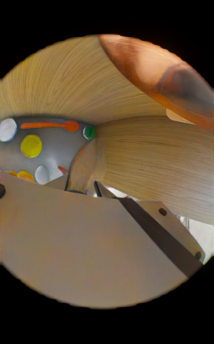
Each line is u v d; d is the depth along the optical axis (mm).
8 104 68
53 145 328
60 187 55
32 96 101
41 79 59
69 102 185
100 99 179
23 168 250
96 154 143
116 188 398
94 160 127
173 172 211
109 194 73
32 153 230
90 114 290
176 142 189
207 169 116
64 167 392
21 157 235
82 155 129
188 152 164
